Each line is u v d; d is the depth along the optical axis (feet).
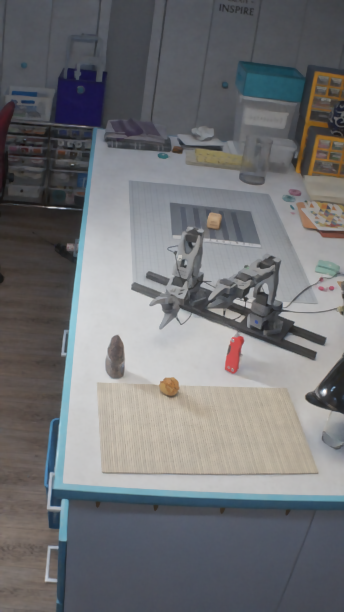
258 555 5.839
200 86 15.659
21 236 14.853
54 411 10.396
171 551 5.749
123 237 8.748
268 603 6.212
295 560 5.907
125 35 14.955
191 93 15.732
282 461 5.718
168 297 6.704
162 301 6.686
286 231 9.500
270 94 11.189
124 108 15.793
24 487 9.046
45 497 8.953
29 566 7.985
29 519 8.601
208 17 14.873
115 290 7.677
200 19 14.889
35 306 12.685
